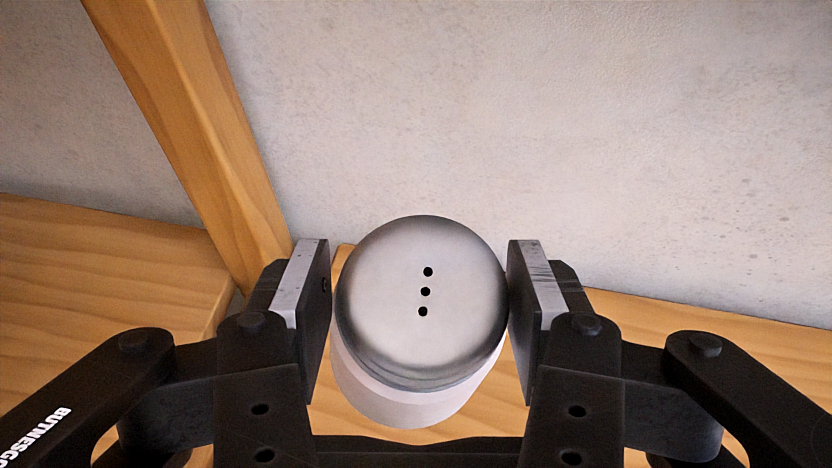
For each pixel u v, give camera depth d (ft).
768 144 1.137
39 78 1.491
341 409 1.381
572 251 1.543
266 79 1.309
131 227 1.770
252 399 0.286
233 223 1.427
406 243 0.459
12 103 1.602
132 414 0.351
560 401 0.284
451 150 1.350
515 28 1.064
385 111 1.301
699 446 0.354
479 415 1.358
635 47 1.039
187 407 0.358
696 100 1.096
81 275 1.689
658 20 0.991
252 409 0.282
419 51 1.153
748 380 0.325
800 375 1.371
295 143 1.458
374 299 0.446
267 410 0.284
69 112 1.574
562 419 0.273
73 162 1.765
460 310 0.446
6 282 1.689
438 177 1.434
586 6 1.000
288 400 0.285
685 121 1.138
